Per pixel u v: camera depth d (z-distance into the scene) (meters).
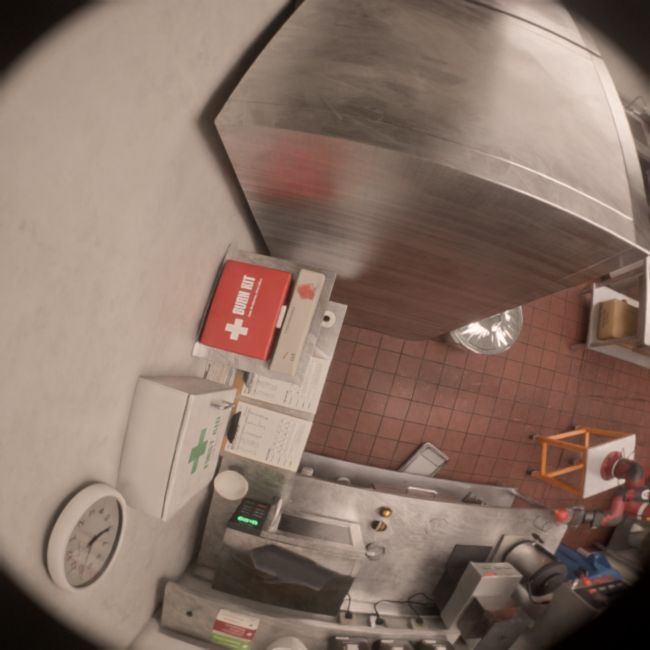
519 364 2.444
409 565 1.404
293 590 1.109
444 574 1.369
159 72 0.383
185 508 1.172
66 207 0.341
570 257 0.621
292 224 0.894
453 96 0.511
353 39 0.536
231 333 0.901
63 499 0.431
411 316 1.611
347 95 0.508
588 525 2.212
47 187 0.296
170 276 0.687
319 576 1.106
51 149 0.276
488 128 0.500
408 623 1.197
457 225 0.666
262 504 1.420
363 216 0.749
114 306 0.518
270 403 1.351
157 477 0.626
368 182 0.603
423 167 0.510
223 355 0.963
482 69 0.527
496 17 0.572
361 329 2.484
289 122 0.498
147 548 0.828
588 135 0.508
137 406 0.648
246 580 1.115
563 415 2.380
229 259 0.991
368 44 0.533
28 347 0.337
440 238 0.749
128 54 0.303
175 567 1.145
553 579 1.004
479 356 2.455
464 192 0.543
